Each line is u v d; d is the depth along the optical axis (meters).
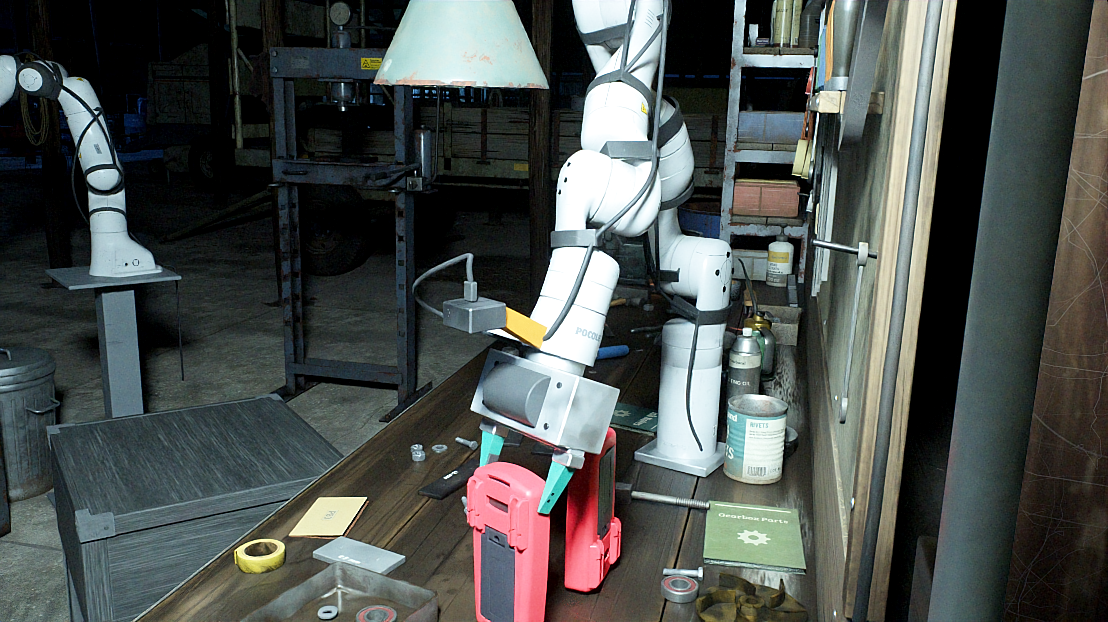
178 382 4.680
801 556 1.129
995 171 0.244
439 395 1.733
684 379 1.385
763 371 1.829
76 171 12.124
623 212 0.892
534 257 5.919
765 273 3.177
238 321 5.963
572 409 0.867
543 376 0.886
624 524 1.222
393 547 1.144
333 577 1.032
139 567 1.871
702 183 6.450
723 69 18.877
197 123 13.645
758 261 3.175
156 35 29.870
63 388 4.540
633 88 0.990
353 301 6.630
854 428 0.795
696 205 5.286
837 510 0.858
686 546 1.166
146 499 1.897
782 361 2.027
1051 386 0.476
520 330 0.877
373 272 7.745
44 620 2.556
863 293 0.815
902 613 0.746
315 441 2.239
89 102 2.936
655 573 1.096
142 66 29.361
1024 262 0.242
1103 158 0.447
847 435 0.860
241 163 7.289
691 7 24.667
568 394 0.868
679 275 1.358
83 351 5.190
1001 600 0.266
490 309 0.836
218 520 1.940
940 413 1.243
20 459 3.259
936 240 1.553
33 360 3.283
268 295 6.756
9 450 3.232
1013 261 0.243
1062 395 0.474
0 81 2.874
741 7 2.956
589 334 0.906
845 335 0.989
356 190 7.412
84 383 4.641
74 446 2.169
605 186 0.904
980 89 1.293
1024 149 0.237
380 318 6.142
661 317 2.415
